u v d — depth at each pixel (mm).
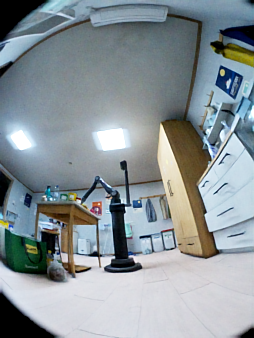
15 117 1264
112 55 1153
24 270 247
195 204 1188
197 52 1175
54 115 1657
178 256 1403
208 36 791
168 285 475
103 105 1799
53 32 468
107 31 817
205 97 1445
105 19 526
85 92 1525
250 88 334
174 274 665
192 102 1852
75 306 175
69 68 1114
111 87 1572
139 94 1760
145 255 2244
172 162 1676
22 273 209
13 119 1264
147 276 726
